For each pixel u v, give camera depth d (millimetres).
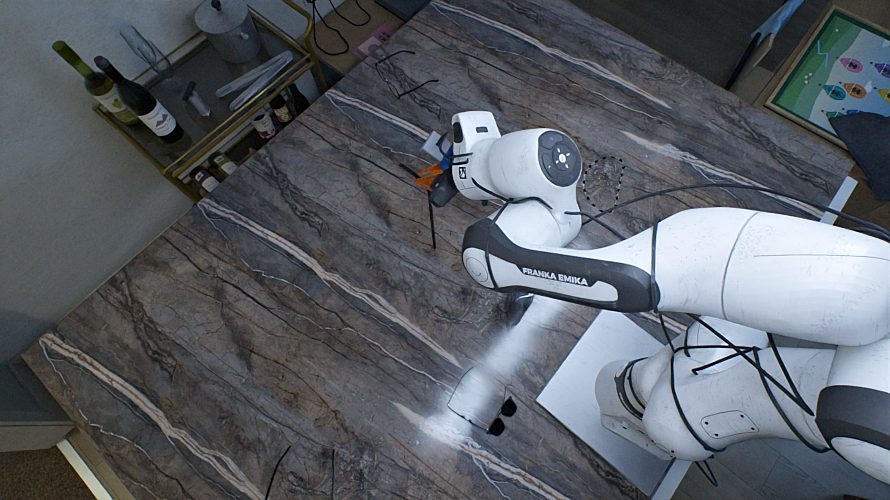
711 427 602
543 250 509
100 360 1060
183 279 1131
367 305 1100
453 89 1337
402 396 1021
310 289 1116
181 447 988
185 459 979
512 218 568
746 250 388
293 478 963
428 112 1308
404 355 1054
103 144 1555
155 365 1054
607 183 1214
